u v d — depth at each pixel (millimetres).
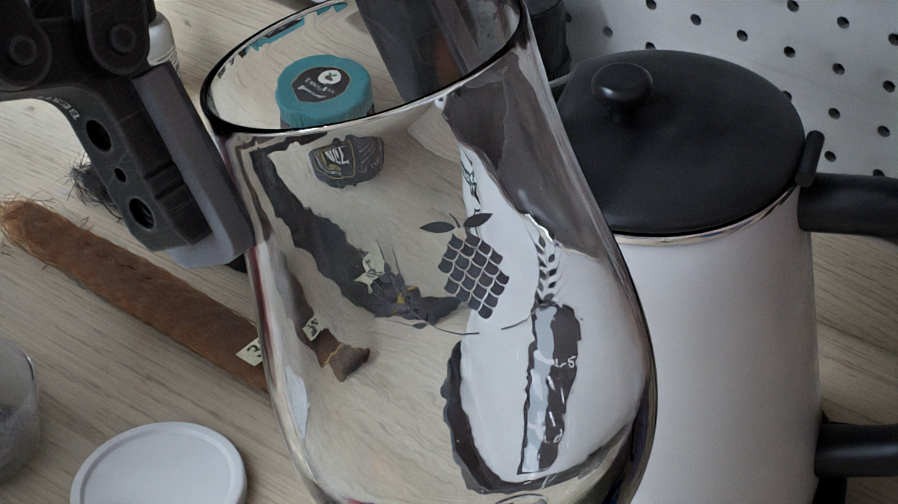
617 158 678
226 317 928
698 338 686
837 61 807
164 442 875
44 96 311
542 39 857
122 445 875
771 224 675
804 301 719
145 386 916
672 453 718
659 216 657
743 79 718
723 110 698
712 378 699
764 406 721
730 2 827
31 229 997
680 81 715
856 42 794
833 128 831
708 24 844
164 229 315
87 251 977
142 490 851
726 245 666
